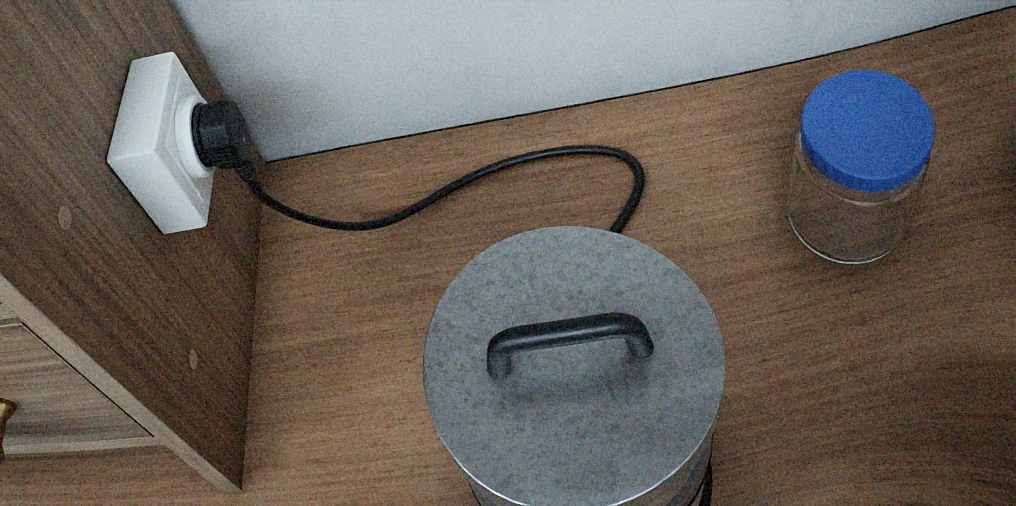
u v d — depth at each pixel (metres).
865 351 0.477
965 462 0.422
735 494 0.448
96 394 0.448
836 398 0.464
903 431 0.437
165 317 0.504
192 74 0.629
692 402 0.313
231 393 0.572
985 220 0.503
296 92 0.710
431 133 0.716
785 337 0.506
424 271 0.626
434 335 0.369
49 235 0.407
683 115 0.652
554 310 0.360
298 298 0.644
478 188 0.663
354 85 0.703
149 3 0.581
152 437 0.488
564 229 0.386
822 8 0.633
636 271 0.361
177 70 0.523
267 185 0.732
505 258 0.385
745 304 0.532
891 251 0.516
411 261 0.636
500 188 0.657
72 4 0.478
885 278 0.505
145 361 0.469
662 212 0.600
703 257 0.566
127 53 0.531
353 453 0.547
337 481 0.537
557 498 0.305
